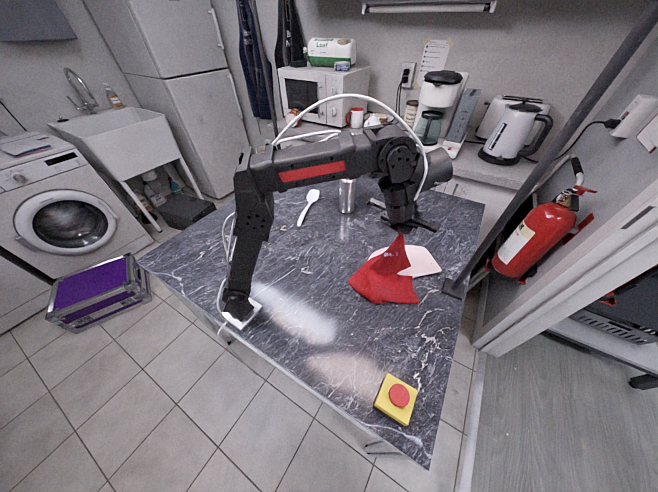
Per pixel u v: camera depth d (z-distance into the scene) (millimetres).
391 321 622
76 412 1138
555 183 1212
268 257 790
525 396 1174
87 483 964
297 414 1127
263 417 1120
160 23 1490
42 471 991
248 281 505
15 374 1262
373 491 943
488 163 1044
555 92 1123
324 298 673
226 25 1793
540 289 901
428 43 1249
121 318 1493
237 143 2321
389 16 1263
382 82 1483
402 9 1072
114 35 1604
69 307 1313
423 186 382
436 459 1010
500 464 997
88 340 1392
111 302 1421
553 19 993
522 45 1084
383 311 643
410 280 693
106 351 1346
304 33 1540
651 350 1140
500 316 1139
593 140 1023
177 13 1544
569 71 1060
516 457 1013
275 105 2030
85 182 1472
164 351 1344
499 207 1071
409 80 1365
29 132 1477
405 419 427
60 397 1184
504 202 1046
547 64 1081
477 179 1009
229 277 490
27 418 1123
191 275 737
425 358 554
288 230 889
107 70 1801
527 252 935
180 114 1792
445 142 1095
